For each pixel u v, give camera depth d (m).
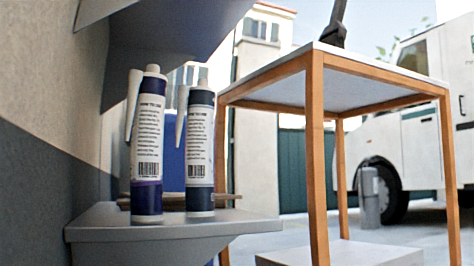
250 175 3.895
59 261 0.242
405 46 3.466
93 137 0.591
